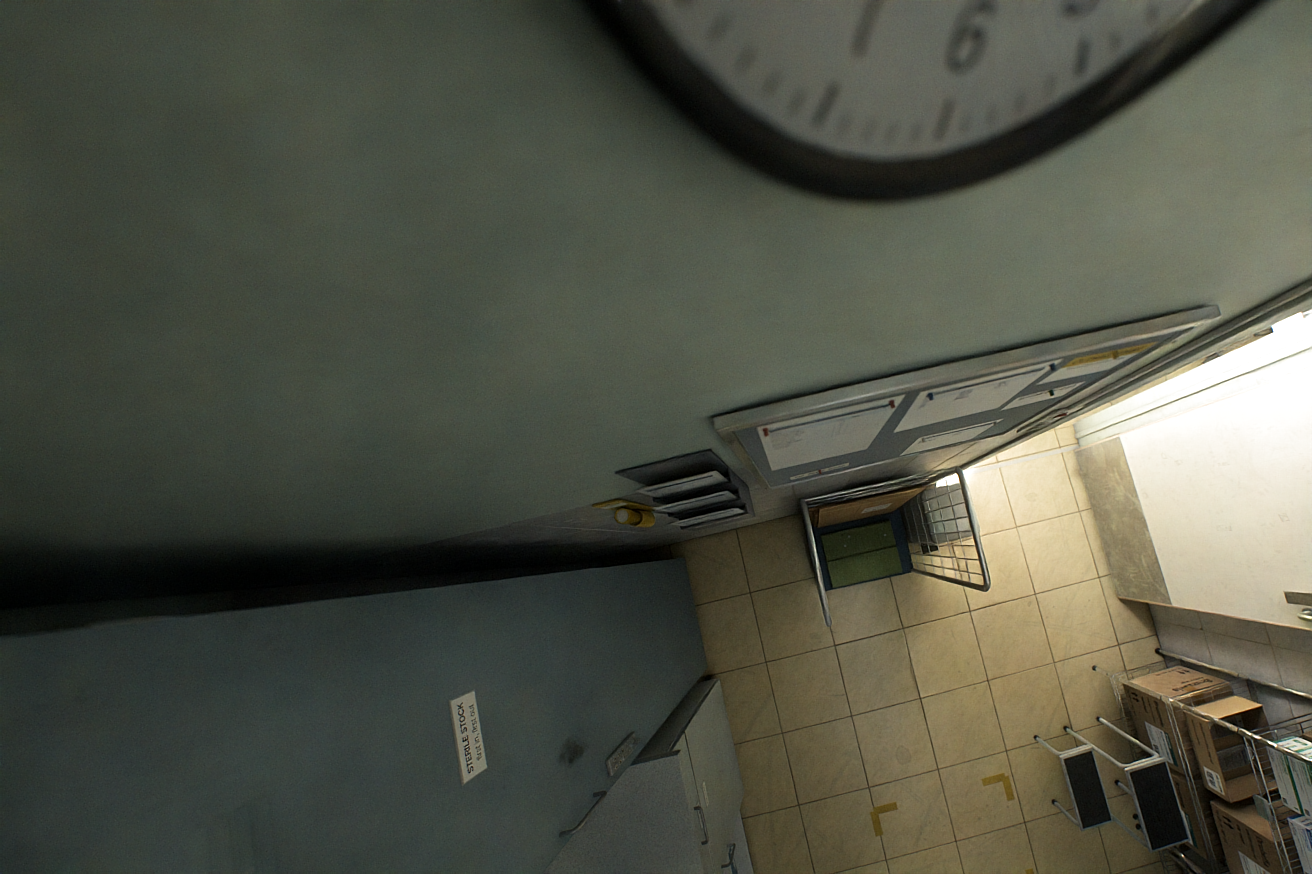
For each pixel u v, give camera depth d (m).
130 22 0.097
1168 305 0.467
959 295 0.337
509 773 0.757
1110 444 2.037
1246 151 0.241
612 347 0.294
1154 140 0.217
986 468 2.317
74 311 0.164
